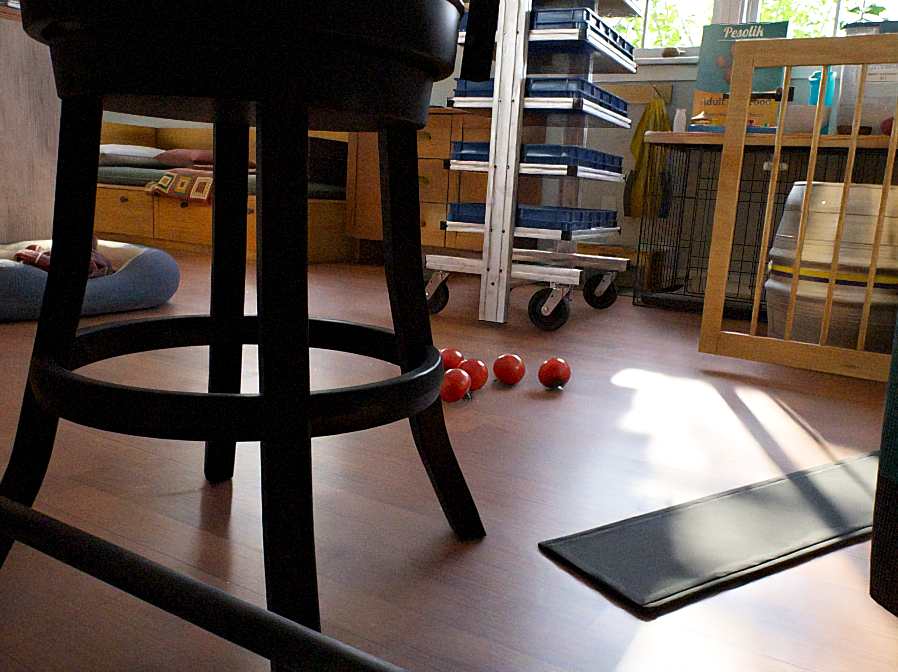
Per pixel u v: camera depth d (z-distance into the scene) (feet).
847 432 4.792
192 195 12.667
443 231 11.808
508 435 4.329
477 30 2.476
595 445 4.247
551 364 5.307
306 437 2.030
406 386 2.256
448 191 11.669
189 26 2.105
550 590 2.665
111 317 7.030
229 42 1.875
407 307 2.708
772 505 3.486
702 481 3.797
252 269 11.268
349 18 1.907
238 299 3.035
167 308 7.662
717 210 6.234
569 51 7.731
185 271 10.583
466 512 2.969
